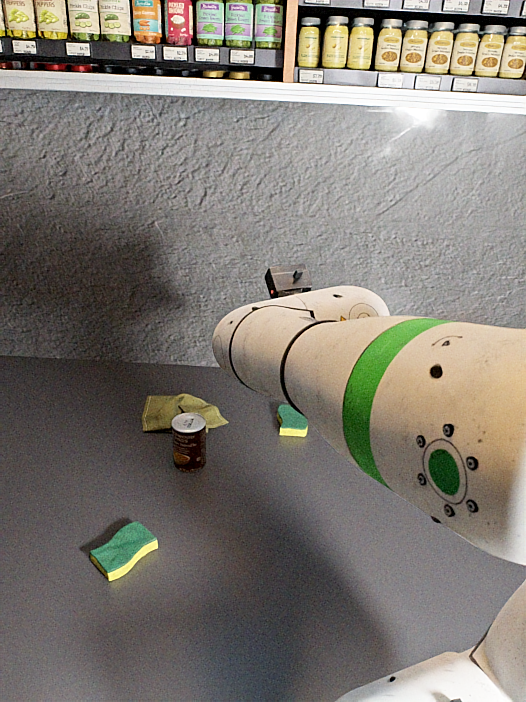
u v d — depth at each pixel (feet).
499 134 4.373
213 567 3.206
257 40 4.619
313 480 3.955
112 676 2.590
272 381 1.729
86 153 4.536
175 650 2.726
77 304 5.175
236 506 3.677
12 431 4.317
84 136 4.474
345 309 2.204
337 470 4.070
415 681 1.708
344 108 4.320
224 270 4.976
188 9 4.534
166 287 5.069
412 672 1.765
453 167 4.502
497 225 4.712
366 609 2.994
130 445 4.227
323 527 3.539
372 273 4.947
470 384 0.866
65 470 3.925
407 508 3.734
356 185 4.593
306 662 2.701
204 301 5.123
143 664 2.652
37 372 5.180
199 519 3.552
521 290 4.979
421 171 4.524
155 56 4.583
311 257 4.895
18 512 3.528
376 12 4.741
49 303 5.179
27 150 4.538
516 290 4.981
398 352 1.074
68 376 5.139
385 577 3.197
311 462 4.142
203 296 5.100
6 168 4.610
